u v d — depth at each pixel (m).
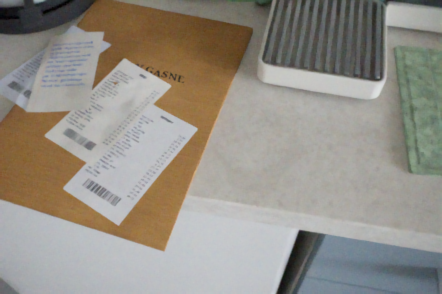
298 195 0.388
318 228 0.390
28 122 0.438
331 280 0.537
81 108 0.445
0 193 0.391
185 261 0.604
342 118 0.440
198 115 0.440
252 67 0.486
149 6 0.554
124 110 0.442
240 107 0.451
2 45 0.514
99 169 0.403
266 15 0.540
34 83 0.469
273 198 0.387
